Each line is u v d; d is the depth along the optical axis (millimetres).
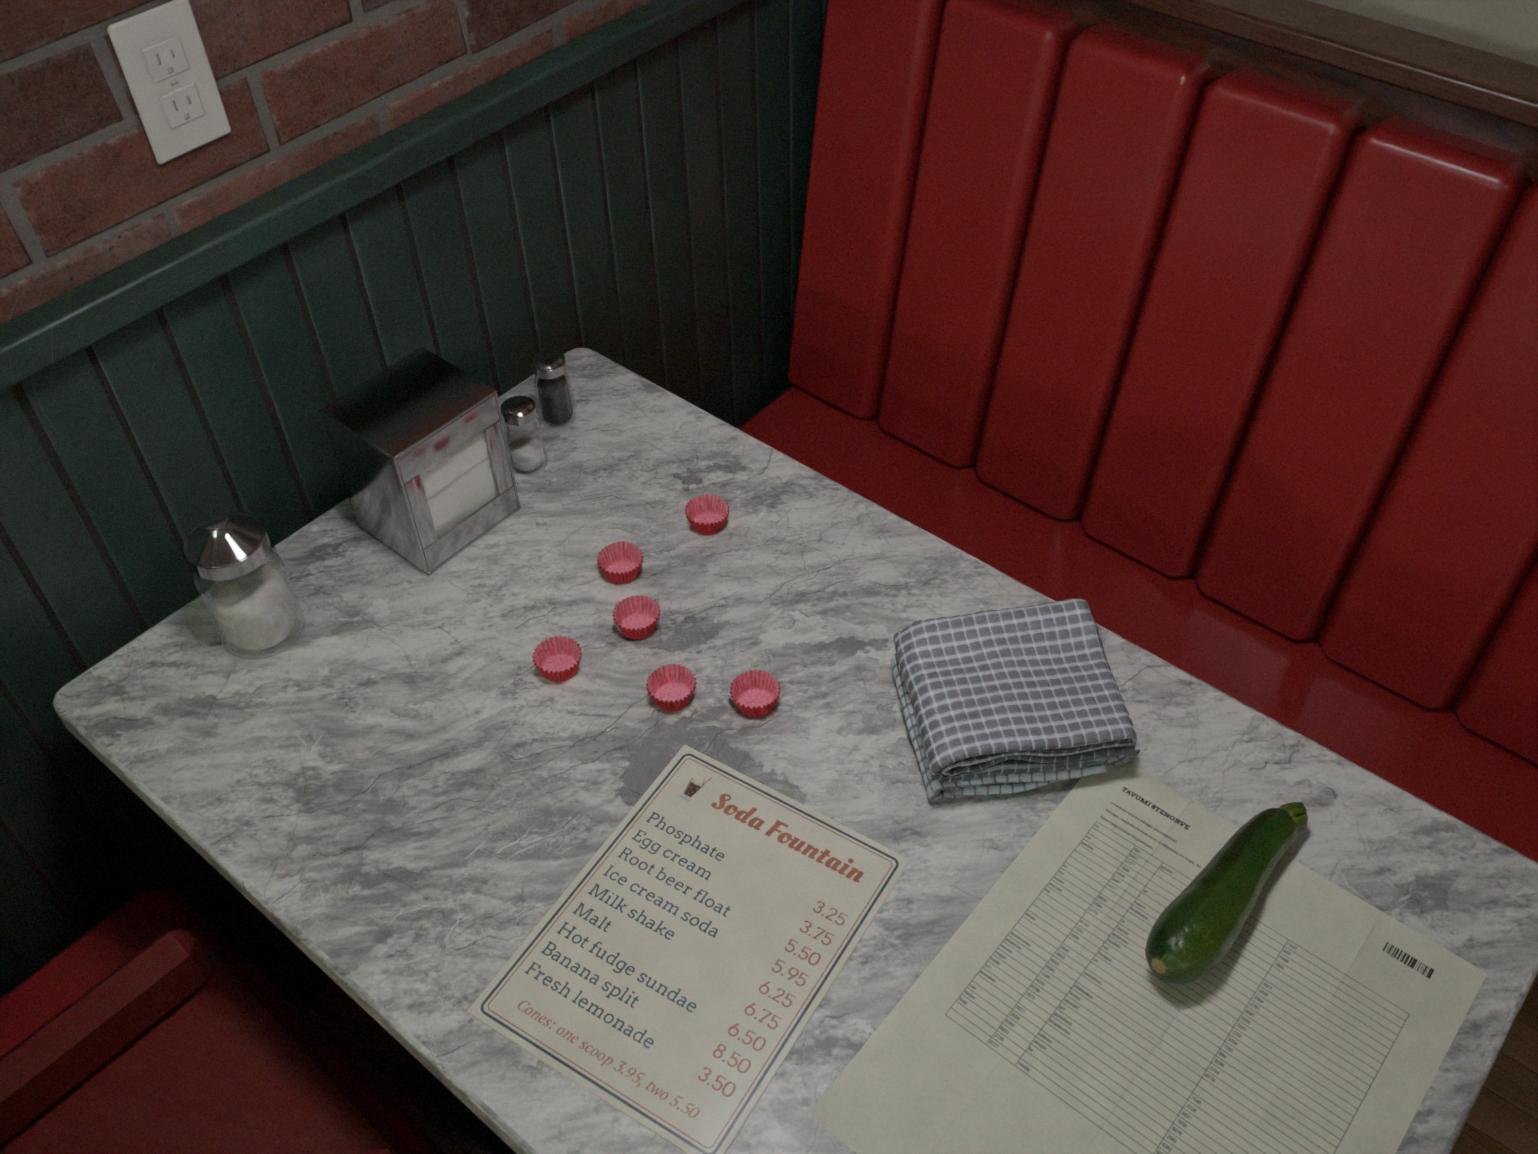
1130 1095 941
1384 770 1475
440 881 1062
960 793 1100
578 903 1046
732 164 1682
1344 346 1387
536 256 1486
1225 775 1124
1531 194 1229
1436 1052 960
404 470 1196
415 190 1314
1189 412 1536
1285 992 992
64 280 1094
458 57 1300
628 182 1547
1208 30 1378
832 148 1687
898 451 1841
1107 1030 973
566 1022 980
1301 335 1411
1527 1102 1688
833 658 1214
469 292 1433
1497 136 1258
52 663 1240
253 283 1220
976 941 1022
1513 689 1440
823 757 1140
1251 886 1009
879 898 1047
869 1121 930
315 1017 1779
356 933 1032
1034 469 1714
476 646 1228
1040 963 1010
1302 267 1397
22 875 1327
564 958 1015
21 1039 1281
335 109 1217
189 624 1249
